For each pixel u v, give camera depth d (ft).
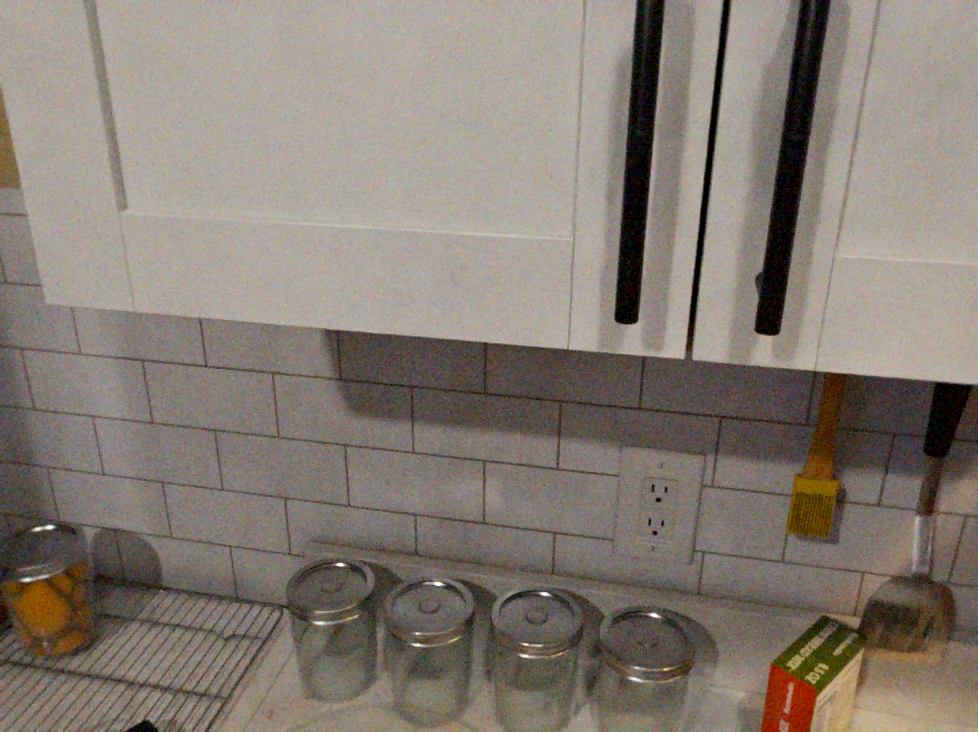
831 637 2.438
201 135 1.469
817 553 2.689
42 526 2.987
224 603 3.288
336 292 1.500
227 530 3.187
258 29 1.377
